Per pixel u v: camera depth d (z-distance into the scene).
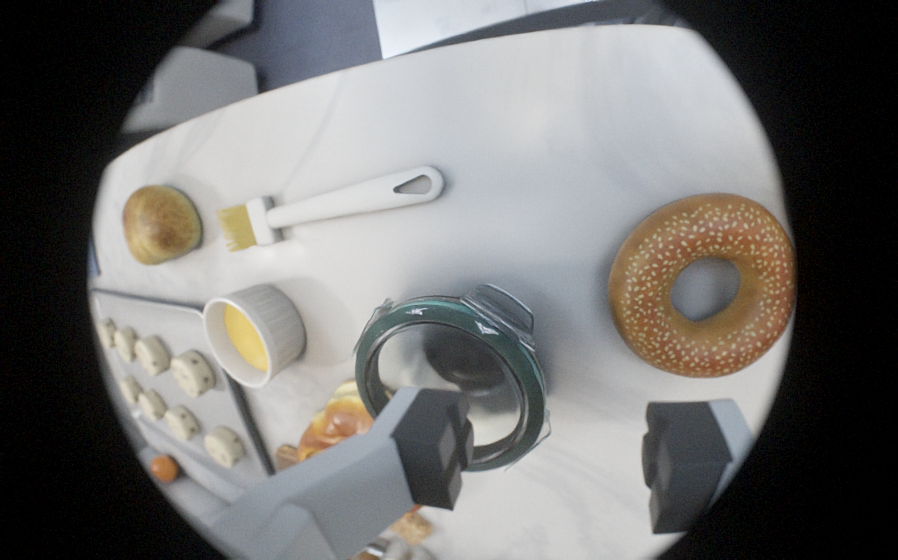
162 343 0.413
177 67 0.810
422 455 0.052
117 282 0.429
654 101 0.146
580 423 0.218
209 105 0.953
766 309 0.128
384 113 0.198
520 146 0.177
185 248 0.286
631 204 0.166
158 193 0.267
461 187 0.196
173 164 0.287
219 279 0.312
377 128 0.202
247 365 0.289
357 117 0.205
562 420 0.222
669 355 0.151
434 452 0.051
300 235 0.253
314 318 0.277
